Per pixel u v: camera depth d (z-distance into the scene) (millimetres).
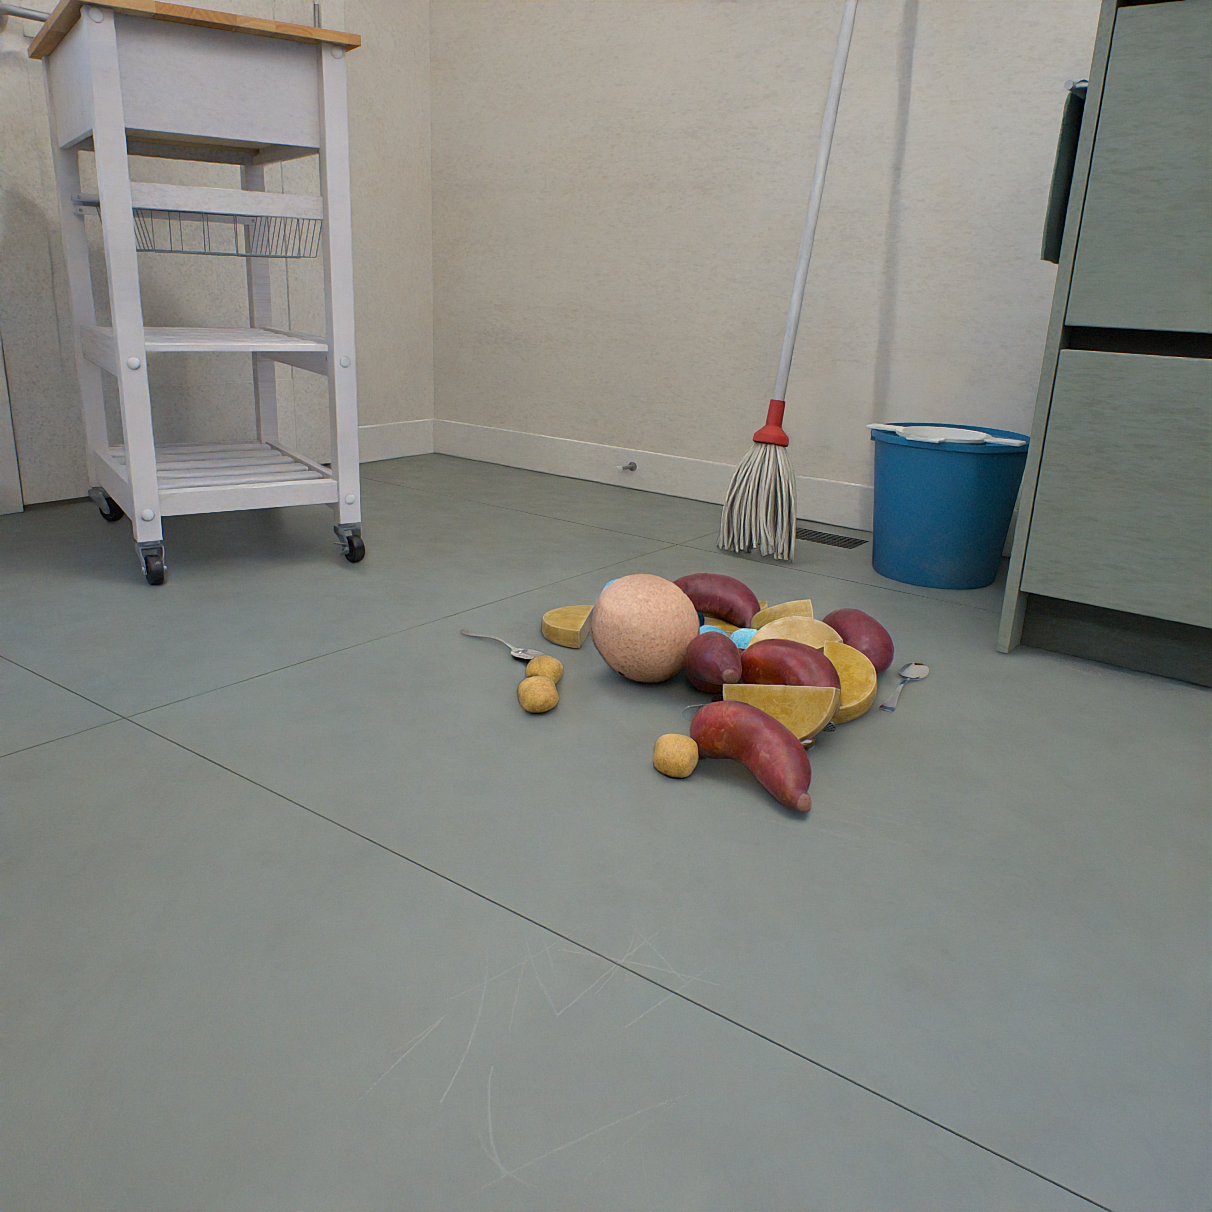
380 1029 752
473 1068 719
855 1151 664
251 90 1657
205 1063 714
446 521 2281
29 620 1557
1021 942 885
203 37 1602
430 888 926
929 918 913
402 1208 610
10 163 2057
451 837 1010
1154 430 1401
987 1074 734
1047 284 2028
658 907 912
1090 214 1391
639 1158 651
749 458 2040
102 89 1528
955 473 1839
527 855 985
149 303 2347
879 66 2126
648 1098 699
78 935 842
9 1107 670
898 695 1391
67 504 2288
